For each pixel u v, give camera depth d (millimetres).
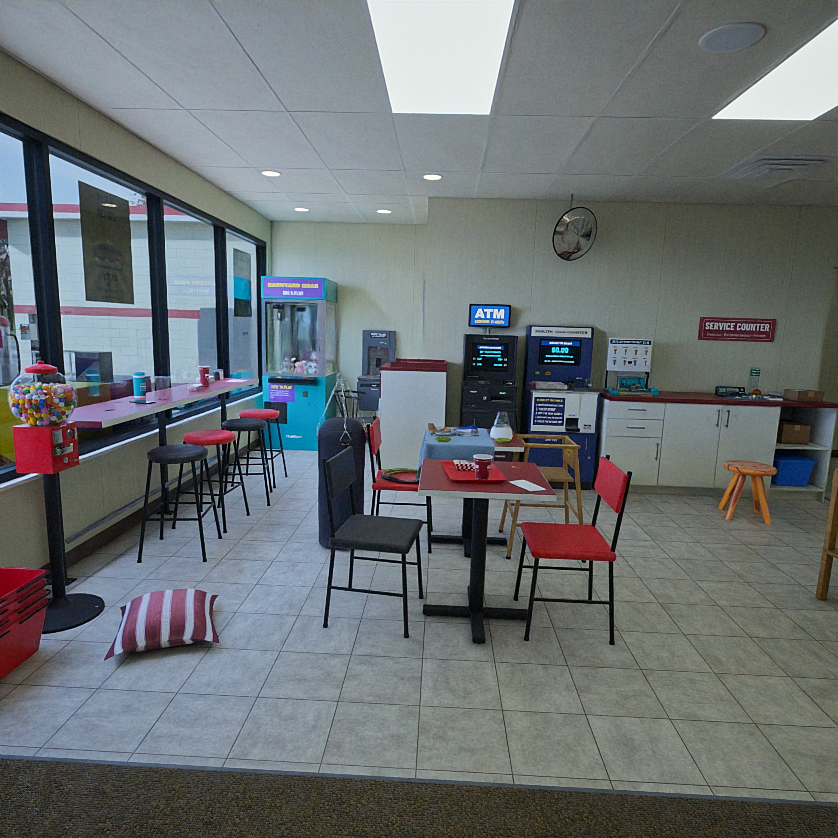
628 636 2727
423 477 2665
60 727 2007
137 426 4122
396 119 3403
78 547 3368
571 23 2289
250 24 2371
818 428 5158
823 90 2824
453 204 5361
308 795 1740
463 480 2571
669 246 5346
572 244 5085
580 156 4008
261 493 4840
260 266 6752
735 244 5320
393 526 2848
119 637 2402
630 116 3245
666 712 2185
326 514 3622
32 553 2988
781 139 3538
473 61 2631
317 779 1802
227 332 5645
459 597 3071
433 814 1685
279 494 4827
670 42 2413
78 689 2215
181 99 3196
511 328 5528
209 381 4837
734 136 3517
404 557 2624
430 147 3910
